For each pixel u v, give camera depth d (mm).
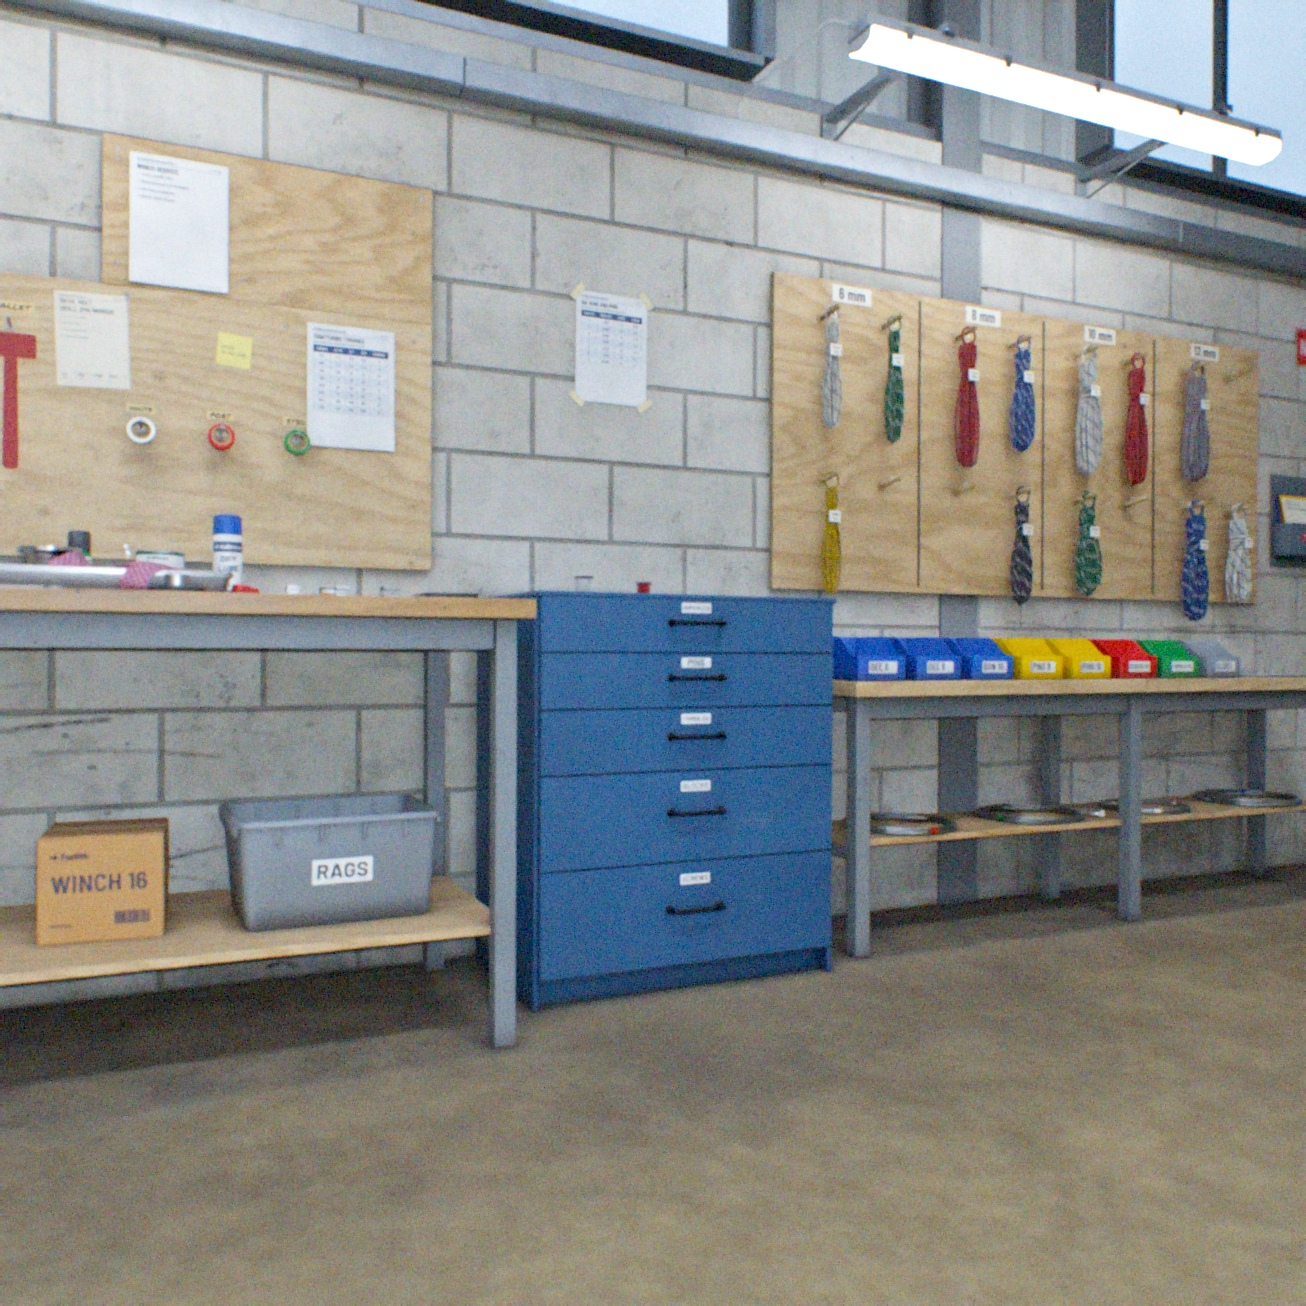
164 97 2590
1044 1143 1822
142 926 2164
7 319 2402
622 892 2534
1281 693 3601
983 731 3597
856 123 3388
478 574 2904
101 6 2469
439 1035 2318
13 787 2471
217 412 2621
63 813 2512
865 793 2923
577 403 3013
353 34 2691
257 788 2683
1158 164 3960
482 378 2907
